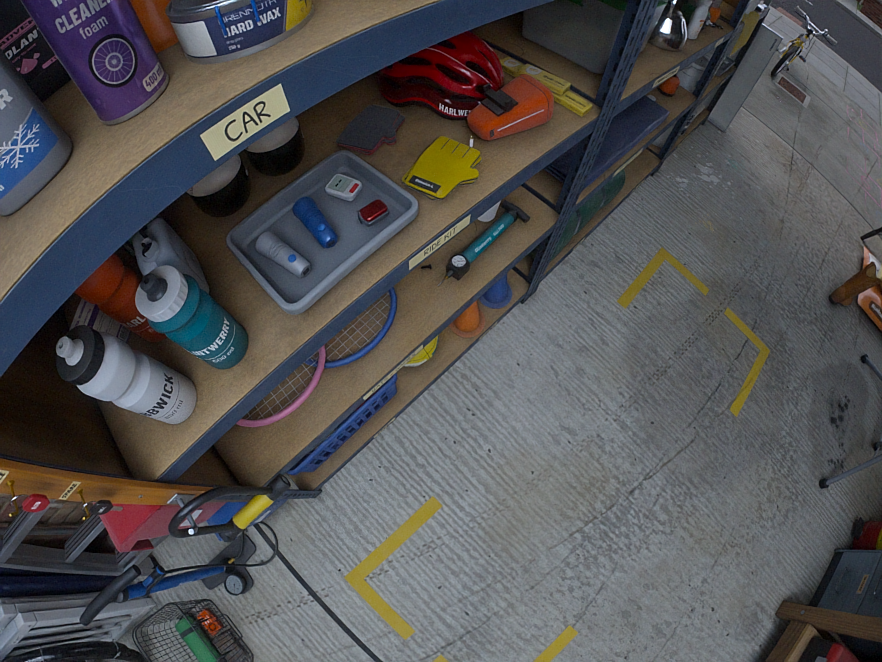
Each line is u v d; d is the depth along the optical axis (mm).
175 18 205
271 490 722
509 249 1048
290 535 1250
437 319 974
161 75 225
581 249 1667
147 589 731
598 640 1115
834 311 1589
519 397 1435
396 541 1253
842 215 1864
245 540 1224
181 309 391
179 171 233
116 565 971
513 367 1475
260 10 218
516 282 1490
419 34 292
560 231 1182
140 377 395
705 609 1129
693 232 1725
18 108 152
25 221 193
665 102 1336
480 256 1039
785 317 1568
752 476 1307
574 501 1300
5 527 676
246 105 236
